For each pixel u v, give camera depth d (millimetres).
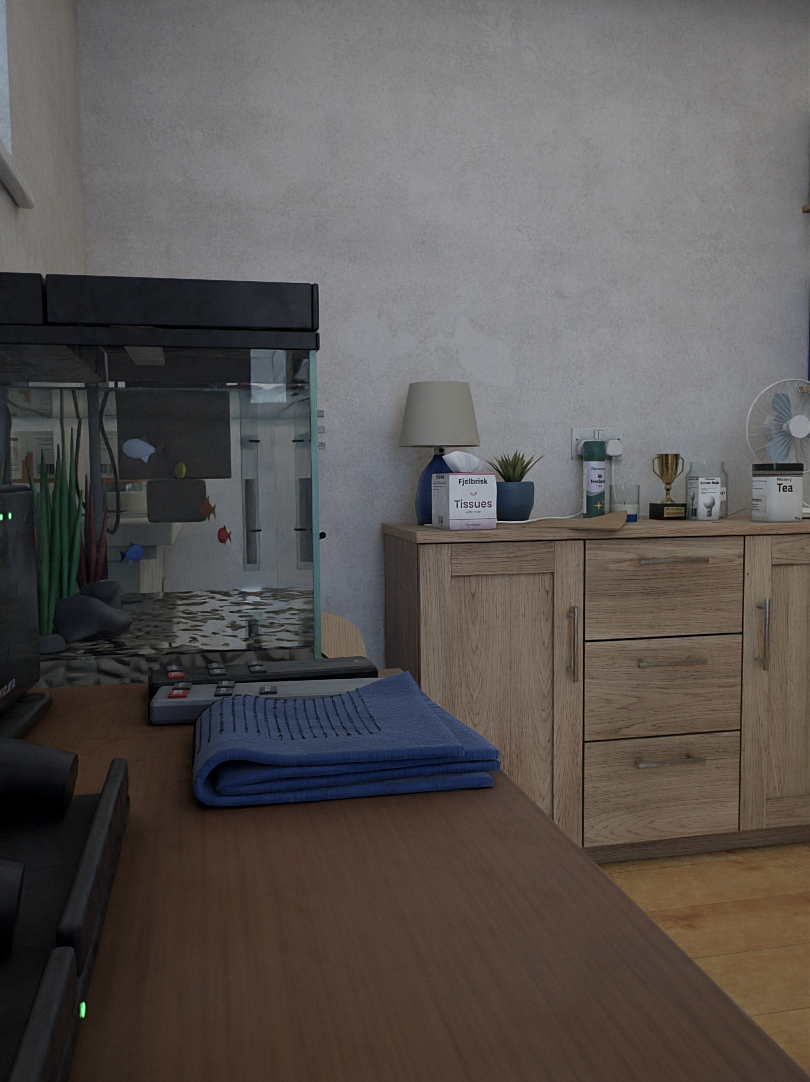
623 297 2457
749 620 2152
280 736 505
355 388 2318
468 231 2352
